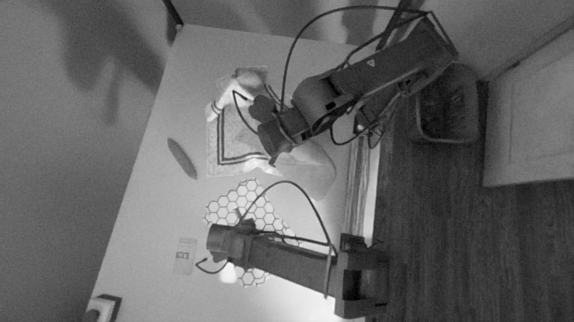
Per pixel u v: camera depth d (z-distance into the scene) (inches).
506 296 59.07
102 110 26.92
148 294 29.58
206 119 34.80
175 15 36.21
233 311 28.78
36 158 20.98
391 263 61.78
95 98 25.79
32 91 19.85
